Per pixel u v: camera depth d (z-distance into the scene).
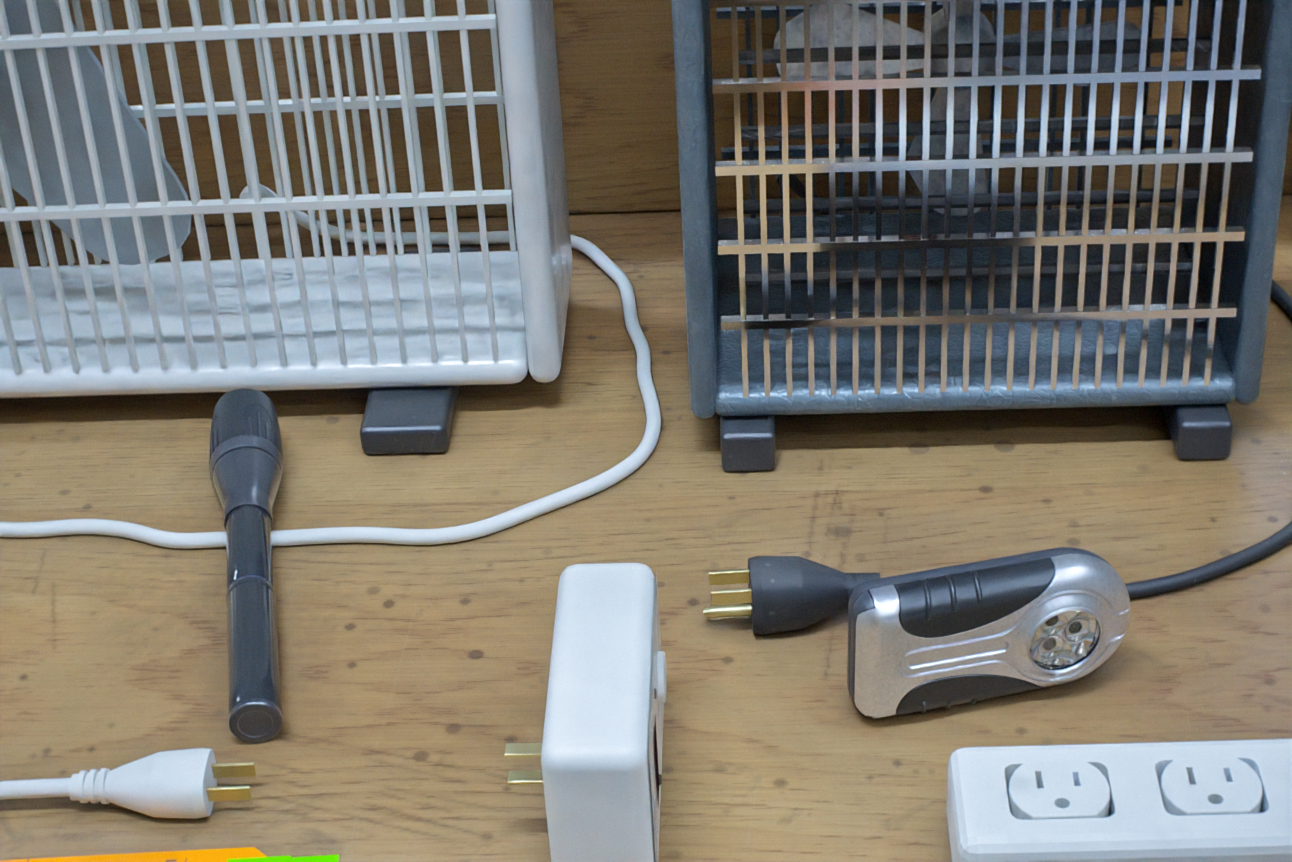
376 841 0.802
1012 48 0.921
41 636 0.912
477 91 1.156
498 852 0.794
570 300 1.120
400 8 1.034
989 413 1.015
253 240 1.191
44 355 1.024
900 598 0.812
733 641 0.887
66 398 1.067
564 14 1.131
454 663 0.885
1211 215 1.006
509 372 1.019
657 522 0.958
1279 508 0.942
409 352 1.027
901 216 0.926
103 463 1.018
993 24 1.050
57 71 0.986
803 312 1.031
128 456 1.022
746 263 1.072
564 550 0.944
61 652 0.903
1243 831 0.734
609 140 1.169
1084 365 0.981
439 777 0.829
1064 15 1.122
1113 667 0.861
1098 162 0.909
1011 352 0.960
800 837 0.793
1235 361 0.963
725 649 0.884
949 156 0.910
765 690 0.861
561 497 0.967
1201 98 1.020
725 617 0.901
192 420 1.044
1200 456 0.972
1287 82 0.885
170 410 1.053
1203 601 0.892
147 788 0.808
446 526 0.963
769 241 0.937
